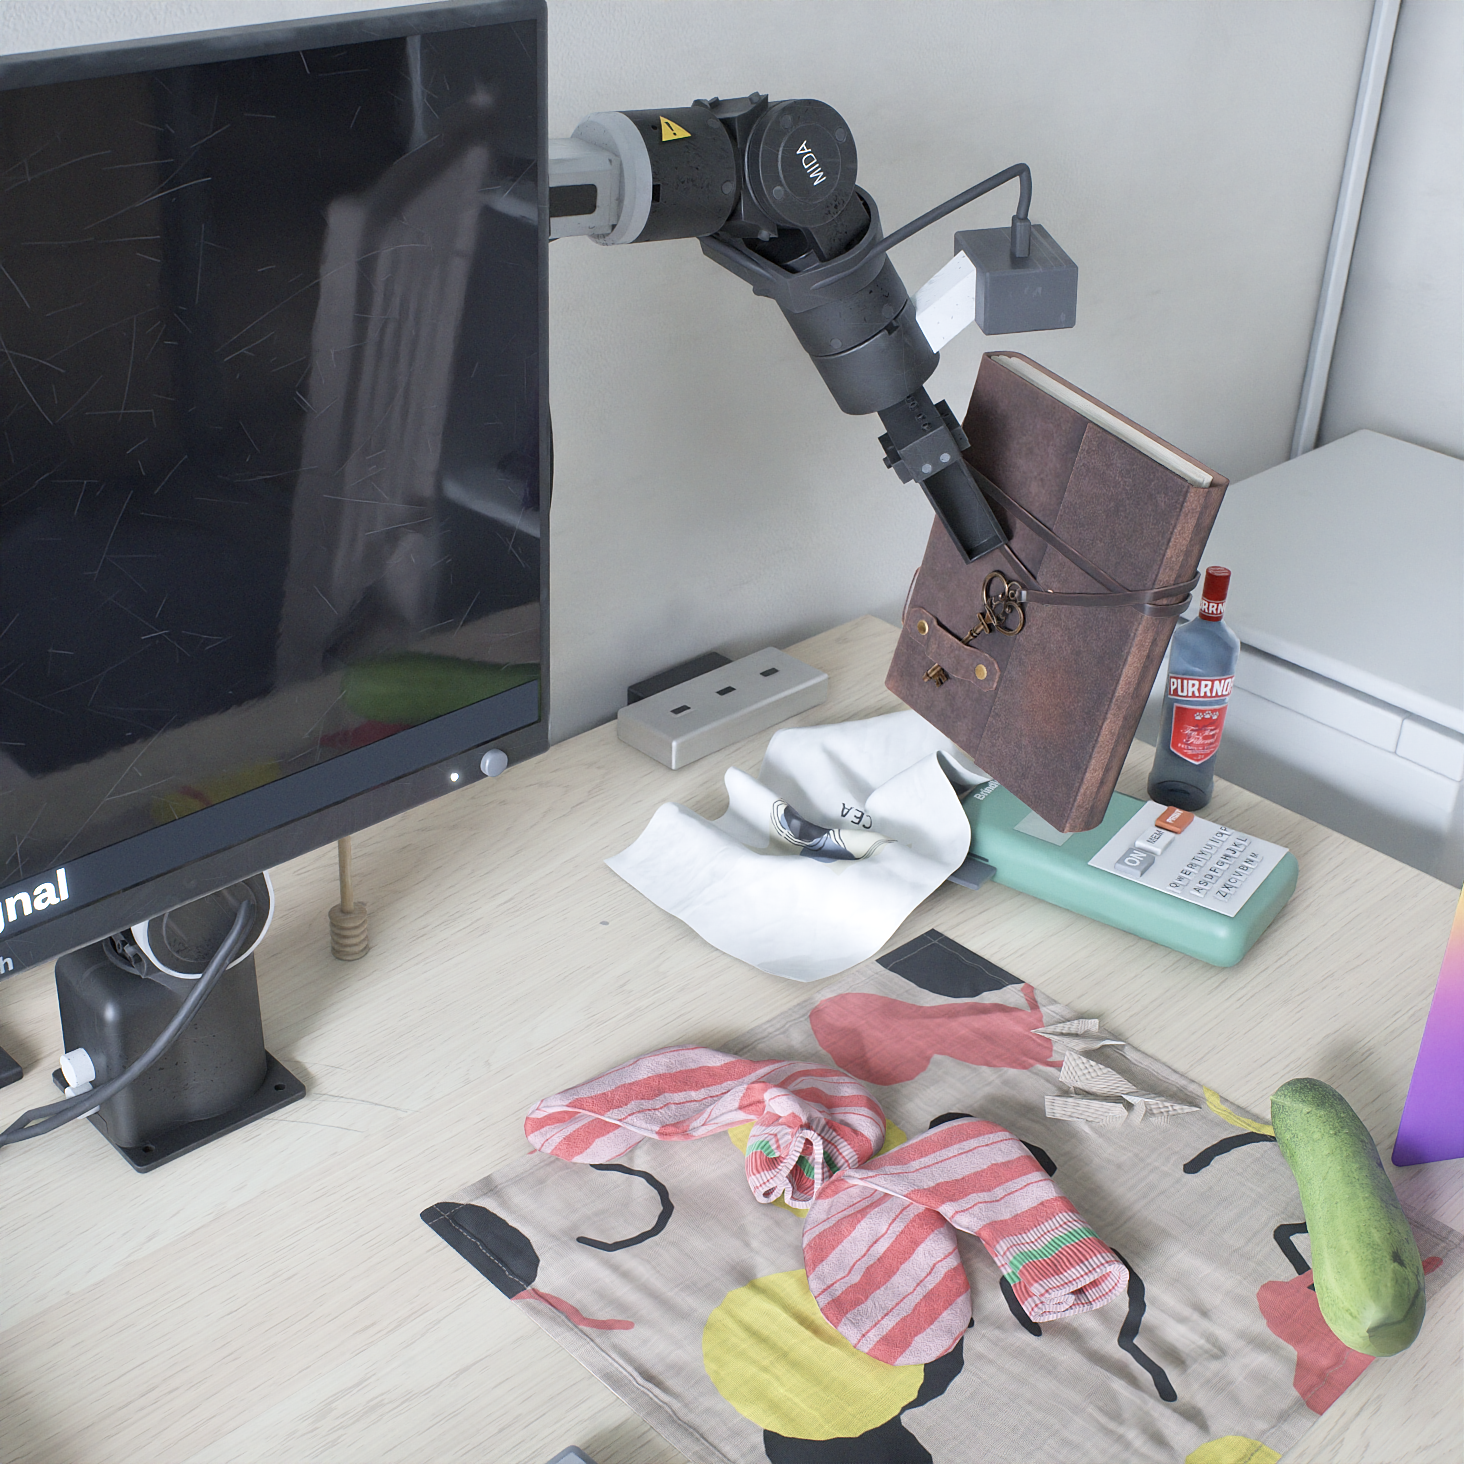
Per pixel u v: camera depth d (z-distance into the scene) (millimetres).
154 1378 839
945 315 1006
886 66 1308
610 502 1284
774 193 934
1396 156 1767
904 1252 902
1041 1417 838
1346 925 1159
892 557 1516
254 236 698
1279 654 1419
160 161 663
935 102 1355
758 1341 868
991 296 983
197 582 736
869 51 1292
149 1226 915
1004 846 1162
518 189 770
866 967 1104
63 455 679
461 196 753
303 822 817
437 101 729
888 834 1212
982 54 1369
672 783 1265
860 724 1262
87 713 725
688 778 1271
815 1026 1058
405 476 785
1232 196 1652
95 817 744
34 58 626
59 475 681
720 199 925
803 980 1079
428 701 839
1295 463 1700
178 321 690
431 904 1141
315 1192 938
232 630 755
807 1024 1059
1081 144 1484
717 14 1191
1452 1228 947
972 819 1178
